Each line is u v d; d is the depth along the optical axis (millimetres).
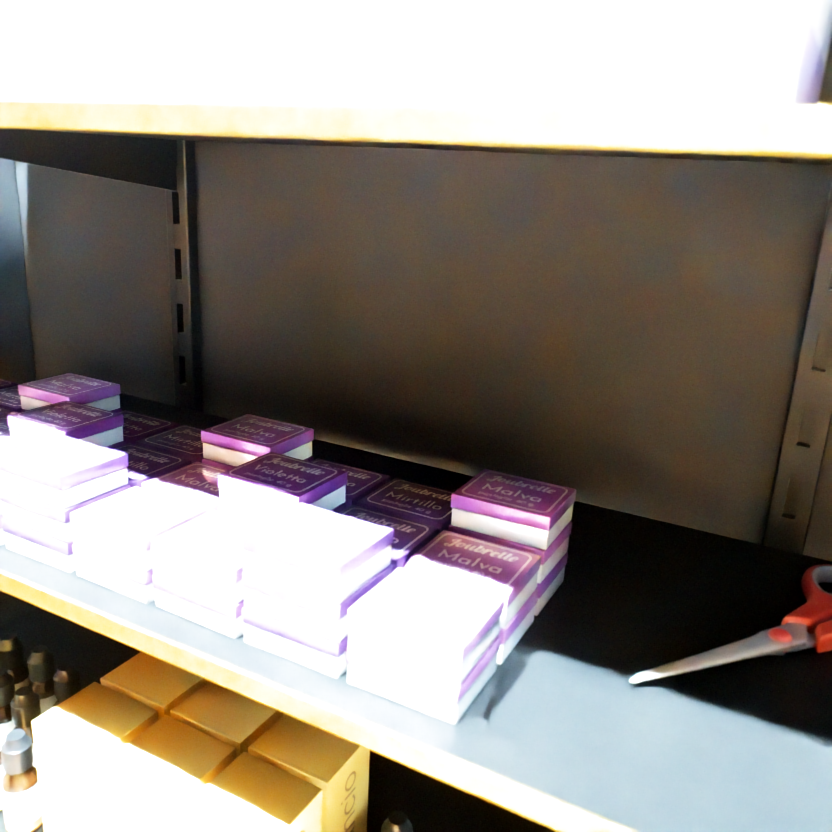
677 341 546
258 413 743
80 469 448
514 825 601
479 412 632
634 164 531
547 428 607
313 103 282
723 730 351
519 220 578
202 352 759
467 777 322
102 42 353
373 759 661
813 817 305
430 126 263
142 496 464
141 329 790
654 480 577
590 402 586
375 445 688
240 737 505
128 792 477
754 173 499
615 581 476
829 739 349
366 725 342
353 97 298
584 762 328
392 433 676
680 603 455
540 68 263
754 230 506
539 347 595
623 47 250
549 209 566
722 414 543
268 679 370
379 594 371
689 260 529
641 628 428
